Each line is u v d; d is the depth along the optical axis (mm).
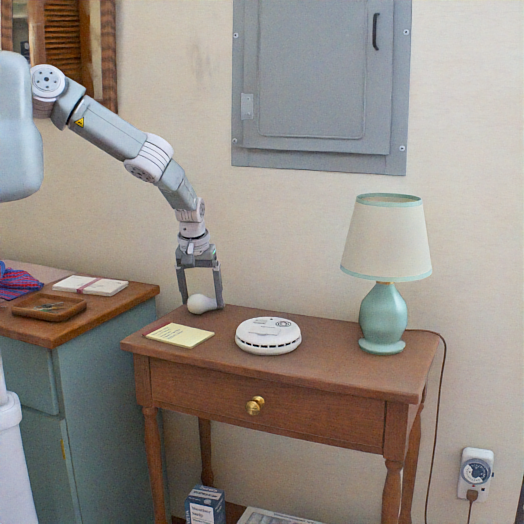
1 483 816
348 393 1009
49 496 1211
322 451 1419
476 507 1312
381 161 1248
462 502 1322
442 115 1196
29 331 1115
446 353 1276
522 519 1732
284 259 1364
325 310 1352
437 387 1295
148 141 1021
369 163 1257
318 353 1130
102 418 1275
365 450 1041
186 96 1377
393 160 1239
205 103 1364
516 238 1188
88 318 1206
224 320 1291
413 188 1241
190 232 1223
